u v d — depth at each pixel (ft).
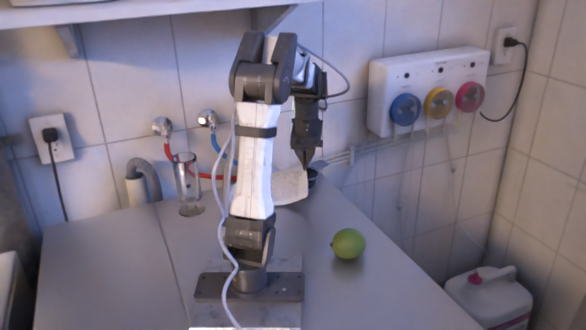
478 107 4.642
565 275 5.297
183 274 2.919
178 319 2.580
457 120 4.712
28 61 3.204
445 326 2.490
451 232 5.975
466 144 5.385
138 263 3.027
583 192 4.872
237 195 2.525
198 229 3.358
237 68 2.434
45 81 3.300
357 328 2.492
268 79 2.369
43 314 2.638
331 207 3.581
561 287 5.383
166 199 3.751
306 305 2.653
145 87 3.604
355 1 4.030
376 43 4.298
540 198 5.403
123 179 3.849
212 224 3.411
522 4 4.828
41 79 3.284
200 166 4.090
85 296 2.762
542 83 5.062
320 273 2.897
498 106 5.333
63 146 3.475
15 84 3.231
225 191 2.505
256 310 2.584
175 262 3.027
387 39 4.331
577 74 4.665
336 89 4.332
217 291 2.681
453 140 5.267
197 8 2.691
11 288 2.893
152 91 3.639
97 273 2.947
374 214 5.251
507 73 5.166
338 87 4.332
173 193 4.094
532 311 5.877
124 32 3.376
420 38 4.480
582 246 5.015
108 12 2.510
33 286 3.554
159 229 3.369
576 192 4.948
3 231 3.269
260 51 2.571
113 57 3.417
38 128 3.350
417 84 4.296
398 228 5.520
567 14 4.634
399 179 5.179
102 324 2.560
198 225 3.404
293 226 3.364
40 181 3.581
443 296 2.692
